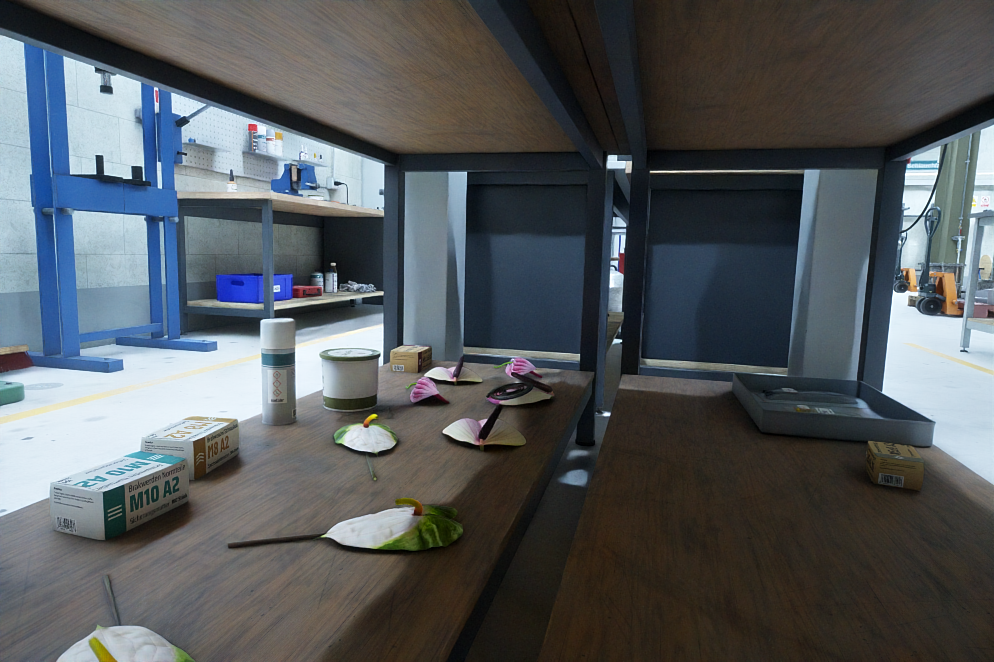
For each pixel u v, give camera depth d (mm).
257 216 4561
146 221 3312
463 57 944
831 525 809
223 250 4332
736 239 2082
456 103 1239
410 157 1908
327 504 832
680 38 837
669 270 2148
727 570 685
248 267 4608
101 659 448
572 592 632
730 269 2098
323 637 548
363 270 5404
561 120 1136
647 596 628
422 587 633
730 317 2115
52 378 2581
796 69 959
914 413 1237
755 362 2111
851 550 740
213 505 819
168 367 2876
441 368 1651
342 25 822
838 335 1756
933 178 13744
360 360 1291
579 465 1691
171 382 2567
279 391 1186
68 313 2772
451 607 599
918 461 937
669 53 900
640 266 1766
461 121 1410
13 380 2526
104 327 3426
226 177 4319
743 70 971
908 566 705
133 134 3541
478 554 706
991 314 6637
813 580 668
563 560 1164
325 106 1297
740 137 1508
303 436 1128
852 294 1735
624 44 718
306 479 919
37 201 2716
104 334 3007
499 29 681
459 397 1461
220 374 2752
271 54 955
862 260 1719
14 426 1905
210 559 678
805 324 1780
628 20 657
